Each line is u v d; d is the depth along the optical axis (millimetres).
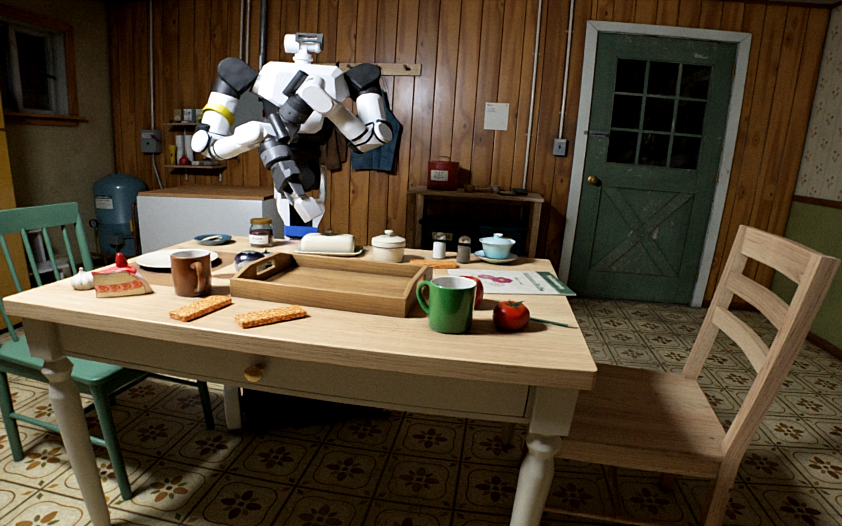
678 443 901
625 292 3195
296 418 1565
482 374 696
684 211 2998
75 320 790
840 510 1193
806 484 1305
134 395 1673
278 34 3041
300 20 2995
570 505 1239
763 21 2583
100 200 3122
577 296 3261
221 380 821
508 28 2831
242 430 1525
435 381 753
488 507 1229
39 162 2819
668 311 3019
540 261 1365
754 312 3048
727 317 1060
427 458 1446
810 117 2689
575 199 3057
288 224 1546
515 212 3154
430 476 1357
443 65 2955
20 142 2664
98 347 847
